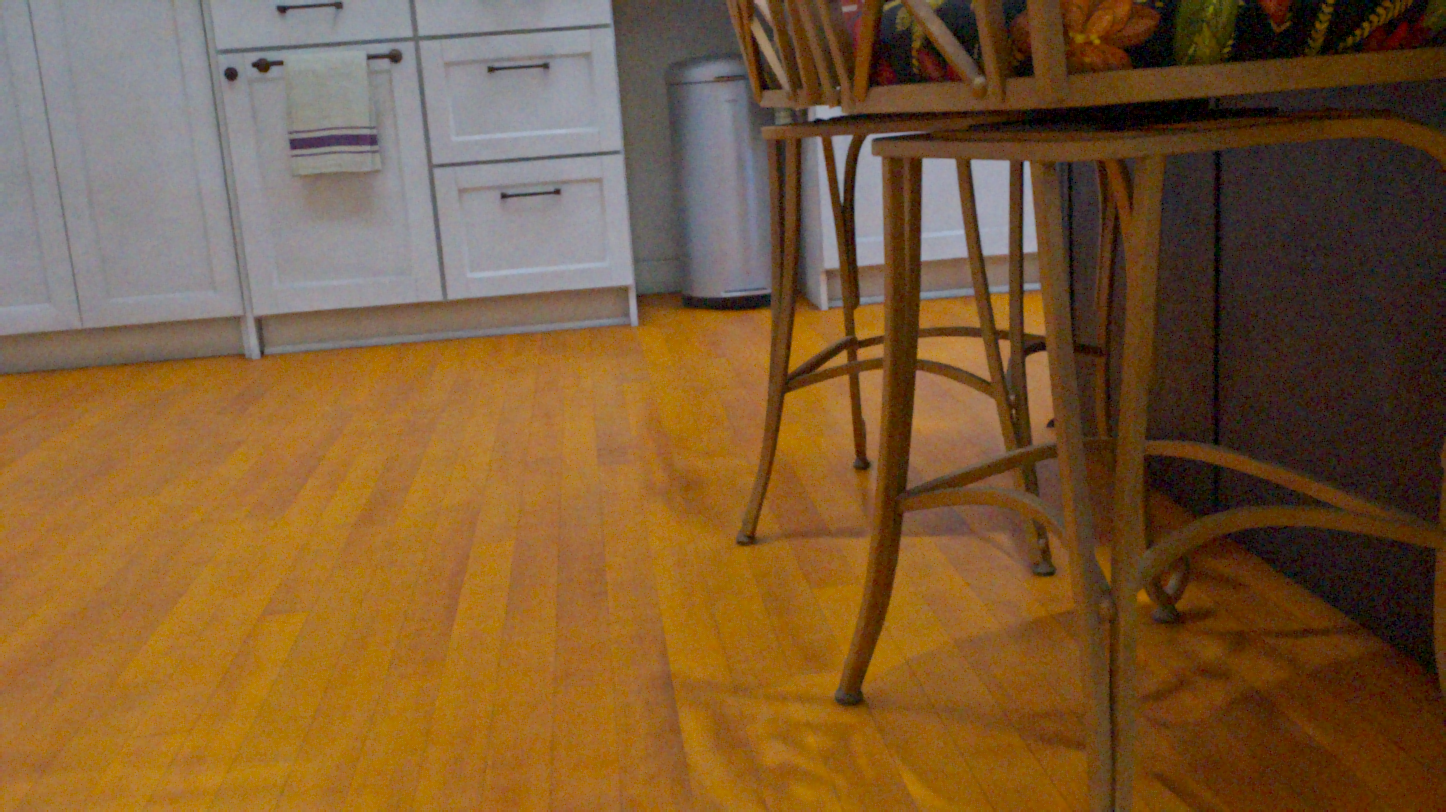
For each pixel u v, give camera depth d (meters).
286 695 1.428
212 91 3.334
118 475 2.390
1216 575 1.575
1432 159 1.222
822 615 1.540
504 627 1.571
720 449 2.278
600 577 1.712
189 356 3.547
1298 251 1.466
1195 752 1.179
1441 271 1.223
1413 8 0.934
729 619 1.547
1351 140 1.347
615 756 1.246
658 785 1.188
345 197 3.388
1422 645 1.303
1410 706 1.233
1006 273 3.674
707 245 3.689
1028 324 3.186
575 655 1.478
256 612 1.676
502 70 3.363
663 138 4.024
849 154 1.974
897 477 1.255
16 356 3.507
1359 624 1.411
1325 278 1.417
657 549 1.802
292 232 3.393
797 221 1.692
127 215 3.378
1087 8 0.889
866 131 1.617
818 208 3.516
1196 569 1.597
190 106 3.335
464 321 3.564
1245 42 0.901
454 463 2.310
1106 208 1.826
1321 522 1.066
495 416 2.636
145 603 1.735
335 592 1.726
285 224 3.388
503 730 1.313
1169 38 0.890
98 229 3.378
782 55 1.587
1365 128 0.981
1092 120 1.056
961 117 1.562
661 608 1.595
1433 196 1.225
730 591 1.633
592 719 1.323
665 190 4.054
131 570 1.869
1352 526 1.068
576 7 3.343
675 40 3.972
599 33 3.360
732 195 3.645
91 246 3.378
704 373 2.896
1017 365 1.619
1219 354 1.673
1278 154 1.490
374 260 3.425
